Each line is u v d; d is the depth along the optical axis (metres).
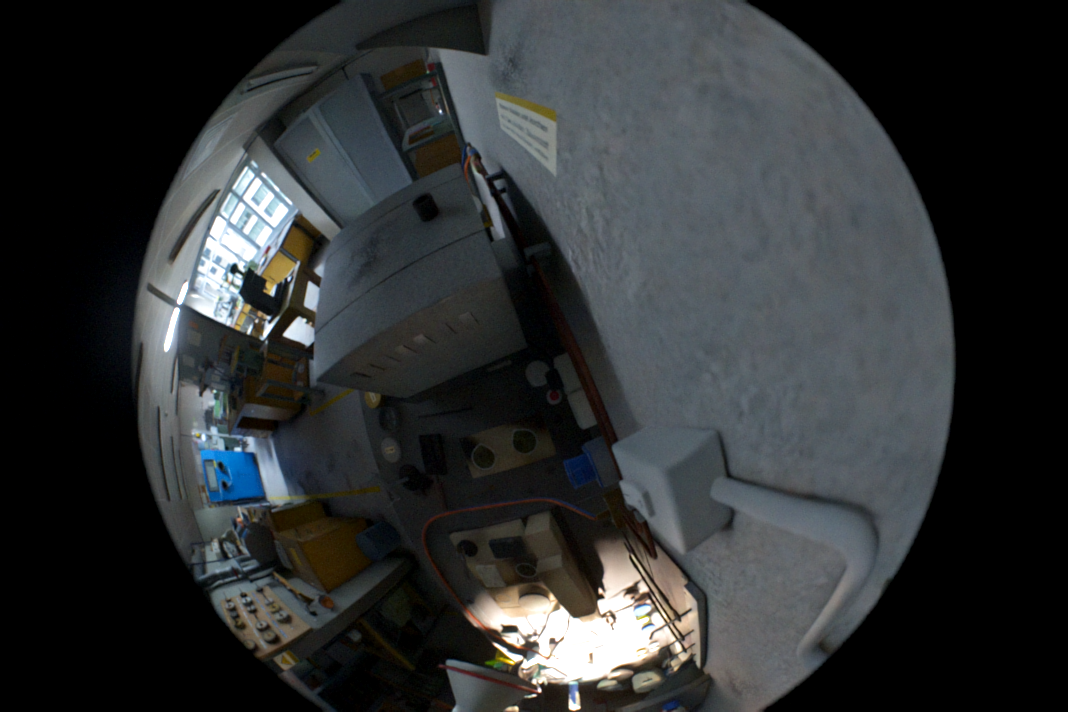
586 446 0.373
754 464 0.067
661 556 0.237
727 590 0.067
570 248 0.221
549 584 0.324
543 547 0.398
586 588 0.380
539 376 0.540
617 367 0.234
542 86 0.075
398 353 0.281
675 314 0.109
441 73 0.271
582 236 0.179
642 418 0.210
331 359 0.216
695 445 0.093
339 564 0.613
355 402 1.510
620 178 0.091
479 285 0.230
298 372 1.339
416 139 0.619
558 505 0.512
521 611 0.397
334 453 1.399
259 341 0.889
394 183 1.903
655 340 0.140
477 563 0.454
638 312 0.149
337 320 0.229
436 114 0.989
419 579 1.119
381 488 1.341
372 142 1.126
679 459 0.091
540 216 0.264
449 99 0.439
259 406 0.818
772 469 0.054
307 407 1.506
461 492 0.540
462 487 0.544
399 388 0.407
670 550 0.207
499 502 0.528
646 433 0.166
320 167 0.907
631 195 0.093
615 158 0.083
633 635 0.342
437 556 0.482
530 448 0.527
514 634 0.357
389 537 1.117
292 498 1.209
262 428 1.118
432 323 0.257
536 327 0.638
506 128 0.182
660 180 0.068
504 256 0.698
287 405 1.220
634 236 0.112
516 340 0.435
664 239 0.089
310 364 1.619
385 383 0.352
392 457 0.552
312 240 1.968
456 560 0.481
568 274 0.268
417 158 0.822
